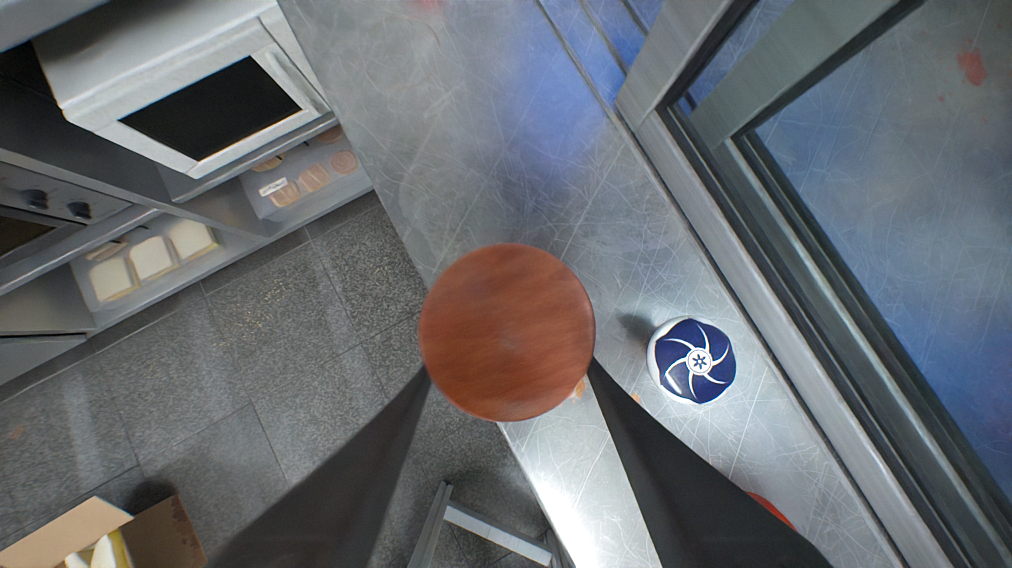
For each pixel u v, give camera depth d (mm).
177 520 1125
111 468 1180
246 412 1198
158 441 1190
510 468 1166
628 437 109
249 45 597
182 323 1239
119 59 572
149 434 1193
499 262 149
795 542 71
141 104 596
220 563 69
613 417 124
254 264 1263
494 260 149
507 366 149
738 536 72
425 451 1176
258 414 1197
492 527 1015
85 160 658
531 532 1141
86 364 1225
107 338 1235
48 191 665
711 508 79
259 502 1162
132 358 1226
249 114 795
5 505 1170
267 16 581
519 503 1152
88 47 575
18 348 961
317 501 84
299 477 1170
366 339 1225
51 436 1196
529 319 150
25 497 1172
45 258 801
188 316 1242
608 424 131
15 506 1171
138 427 1196
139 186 747
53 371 1223
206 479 1173
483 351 148
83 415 1203
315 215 1153
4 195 631
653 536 90
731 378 207
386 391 1202
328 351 1221
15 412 1207
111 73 569
